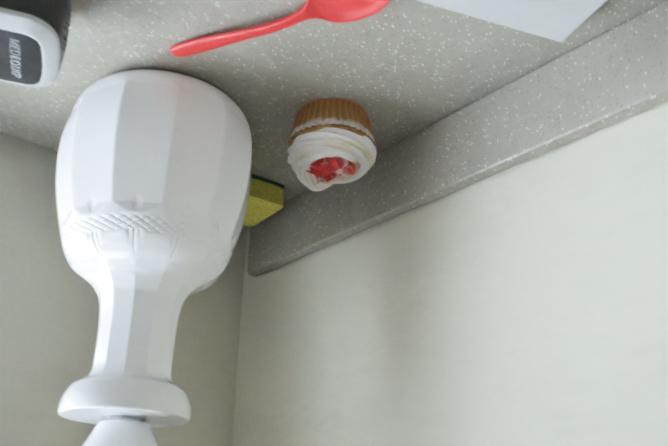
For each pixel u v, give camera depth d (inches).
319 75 18.79
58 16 14.46
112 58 18.25
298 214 24.92
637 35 16.22
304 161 19.47
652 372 14.26
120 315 17.04
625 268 15.37
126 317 16.99
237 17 16.73
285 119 20.80
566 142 17.31
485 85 19.09
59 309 22.28
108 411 15.97
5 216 22.06
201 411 24.52
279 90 19.45
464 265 18.97
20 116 20.87
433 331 19.14
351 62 18.25
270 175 24.05
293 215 25.15
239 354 26.23
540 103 17.86
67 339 22.15
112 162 17.01
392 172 21.59
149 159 17.11
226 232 18.32
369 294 21.60
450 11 16.43
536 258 17.24
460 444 17.38
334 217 23.22
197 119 17.94
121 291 17.23
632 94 15.87
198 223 17.39
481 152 18.95
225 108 18.72
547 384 16.01
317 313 23.32
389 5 16.27
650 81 15.61
